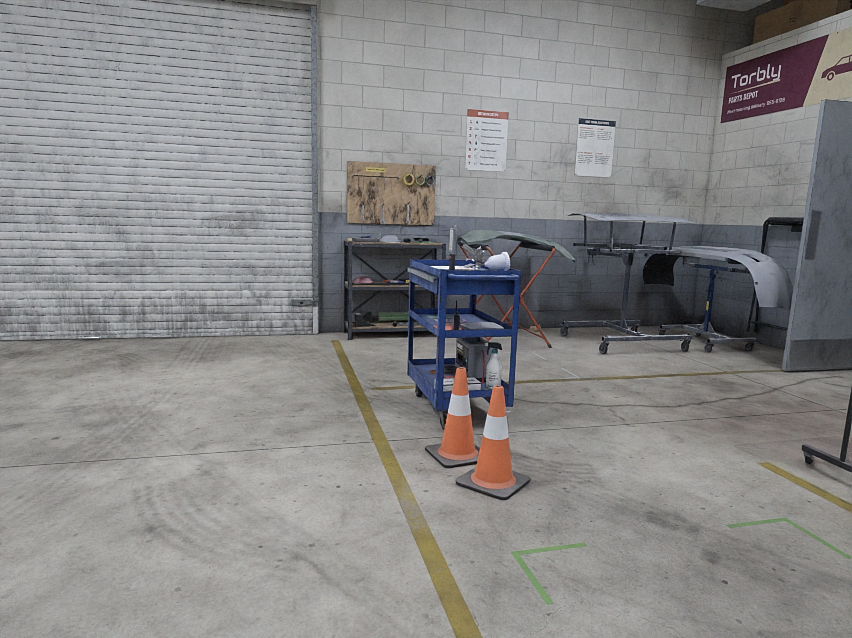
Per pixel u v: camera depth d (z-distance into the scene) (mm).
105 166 5130
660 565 2055
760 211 6029
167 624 1687
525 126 6079
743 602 1866
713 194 6674
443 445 2917
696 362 5141
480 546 2140
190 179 5321
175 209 5328
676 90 6442
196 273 5466
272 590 1853
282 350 5108
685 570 2030
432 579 1934
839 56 5150
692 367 4954
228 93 5282
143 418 3342
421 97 5755
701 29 6383
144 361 4594
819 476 2840
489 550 2115
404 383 4209
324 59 5464
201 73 5197
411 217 5925
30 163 4981
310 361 4756
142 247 5305
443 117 5846
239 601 1796
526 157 6145
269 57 5318
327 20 5408
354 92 5586
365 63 5563
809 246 4696
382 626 1706
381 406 3683
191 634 1650
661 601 1859
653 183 6583
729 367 4995
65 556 1999
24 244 5062
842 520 2415
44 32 4846
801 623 1775
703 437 3317
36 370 4249
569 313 6617
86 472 2638
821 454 2881
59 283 5190
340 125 5609
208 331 5579
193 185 5337
